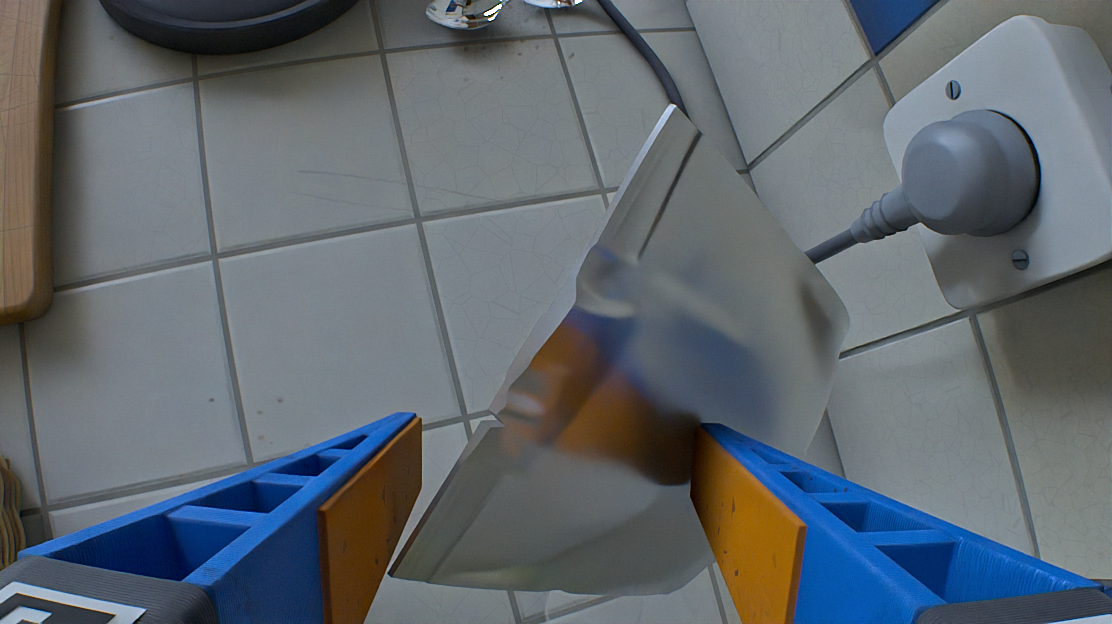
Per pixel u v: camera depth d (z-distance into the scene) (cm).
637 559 13.5
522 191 36.4
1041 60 18.1
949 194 19.6
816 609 6.7
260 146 33.4
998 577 5.6
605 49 40.1
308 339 31.7
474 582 11.0
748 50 37.5
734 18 37.9
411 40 37.0
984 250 21.9
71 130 30.9
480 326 34.0
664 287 11.0
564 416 10.8
